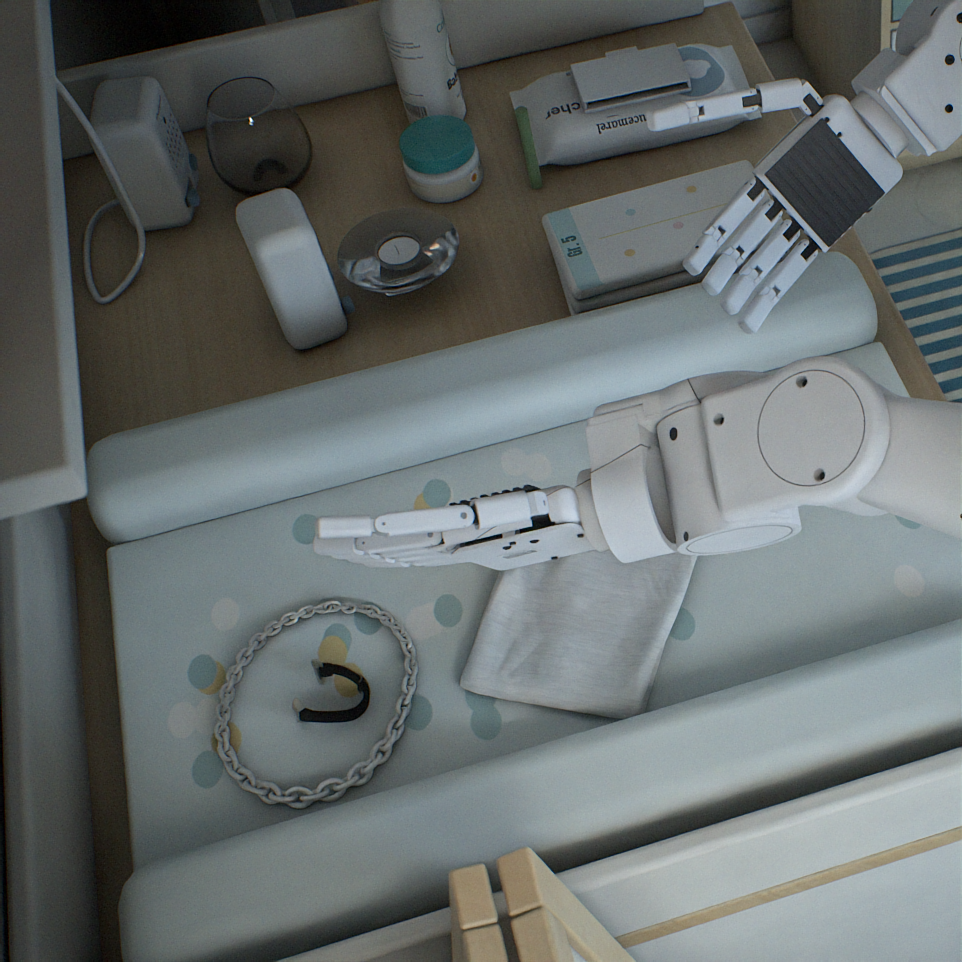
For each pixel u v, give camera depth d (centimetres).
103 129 134.6
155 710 108.7
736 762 99.9
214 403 130.8
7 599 105.9
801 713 101.7
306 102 154.0
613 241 133.6
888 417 83.7
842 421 83.4
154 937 94.3
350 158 149.3
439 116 144.5
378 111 153.4
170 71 146.9
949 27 104.3
